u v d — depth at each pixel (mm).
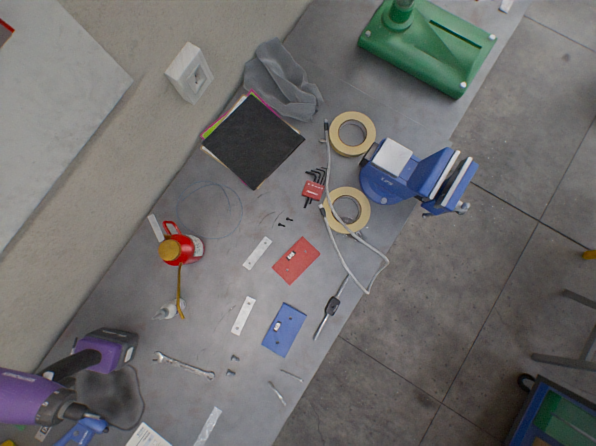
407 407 1377
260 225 653
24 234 417
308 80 701
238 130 675
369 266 637
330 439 1361
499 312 1433
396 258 1476
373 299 1448
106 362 543
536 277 1455
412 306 1442
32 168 360
